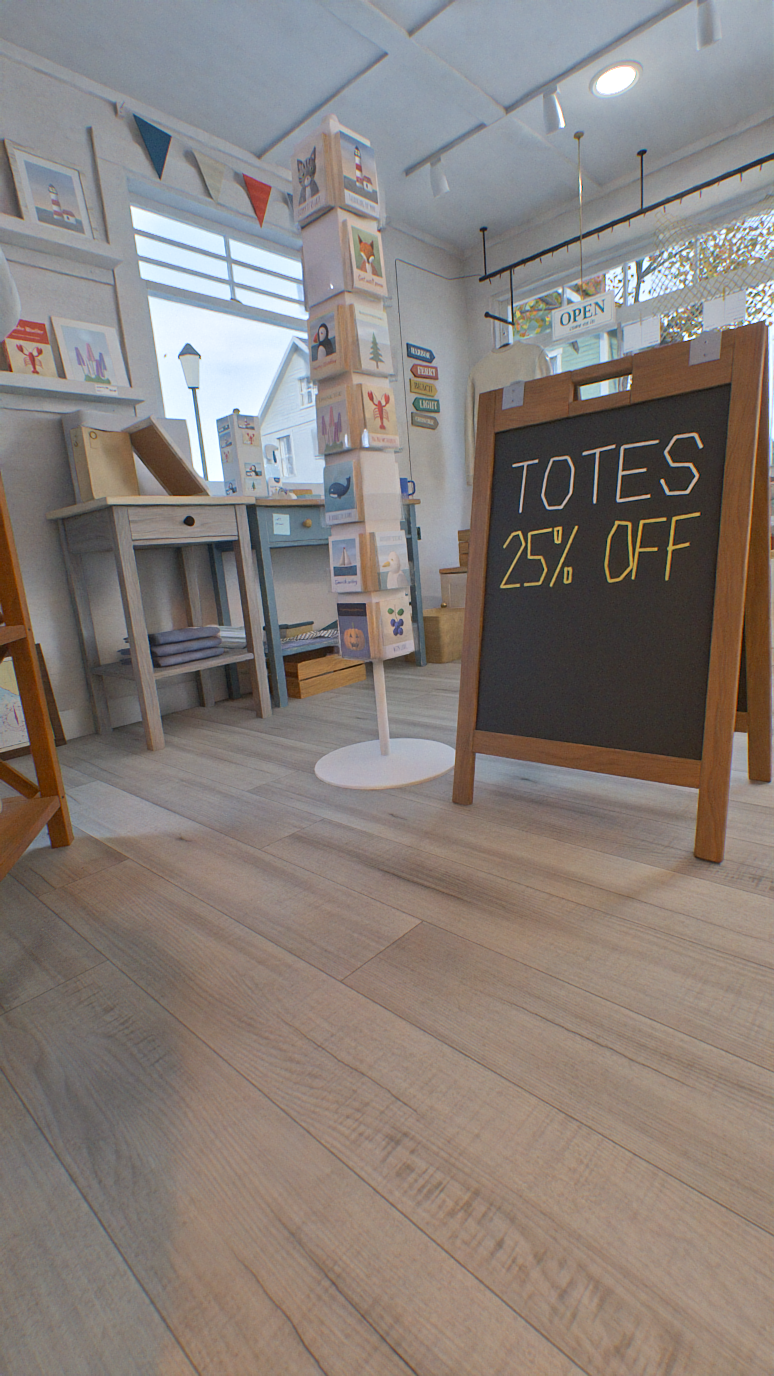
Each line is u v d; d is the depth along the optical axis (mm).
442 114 2524
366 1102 685
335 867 1204
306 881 1161
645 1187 572
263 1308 504
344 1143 639
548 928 961
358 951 945
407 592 3554
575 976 852
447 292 3666
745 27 2211
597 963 874
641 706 1191
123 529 1944
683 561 1148
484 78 2348
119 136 2293
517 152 2815
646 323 2650
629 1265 512
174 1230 569
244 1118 678
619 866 1121
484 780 1578
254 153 2666
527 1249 530
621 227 3124
